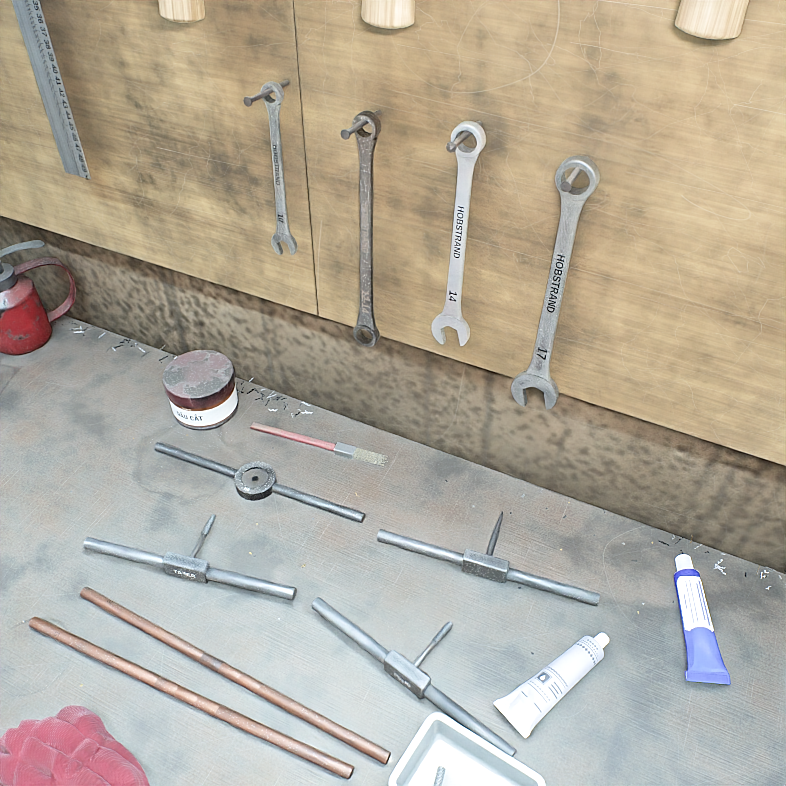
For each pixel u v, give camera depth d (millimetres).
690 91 436
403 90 517
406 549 695
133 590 663
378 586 668
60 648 624
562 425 709
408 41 492
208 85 586
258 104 577
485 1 454
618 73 448
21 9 584
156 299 858
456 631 638
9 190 788
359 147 536
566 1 434
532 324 602
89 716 559
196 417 778
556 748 571
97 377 849
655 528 712
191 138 630
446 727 569
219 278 732
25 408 815
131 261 832
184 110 613
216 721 584
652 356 571
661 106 449
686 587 644
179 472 755
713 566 682
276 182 586
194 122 617
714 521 704
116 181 705
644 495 722
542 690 585
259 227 663
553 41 452
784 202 454
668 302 535
